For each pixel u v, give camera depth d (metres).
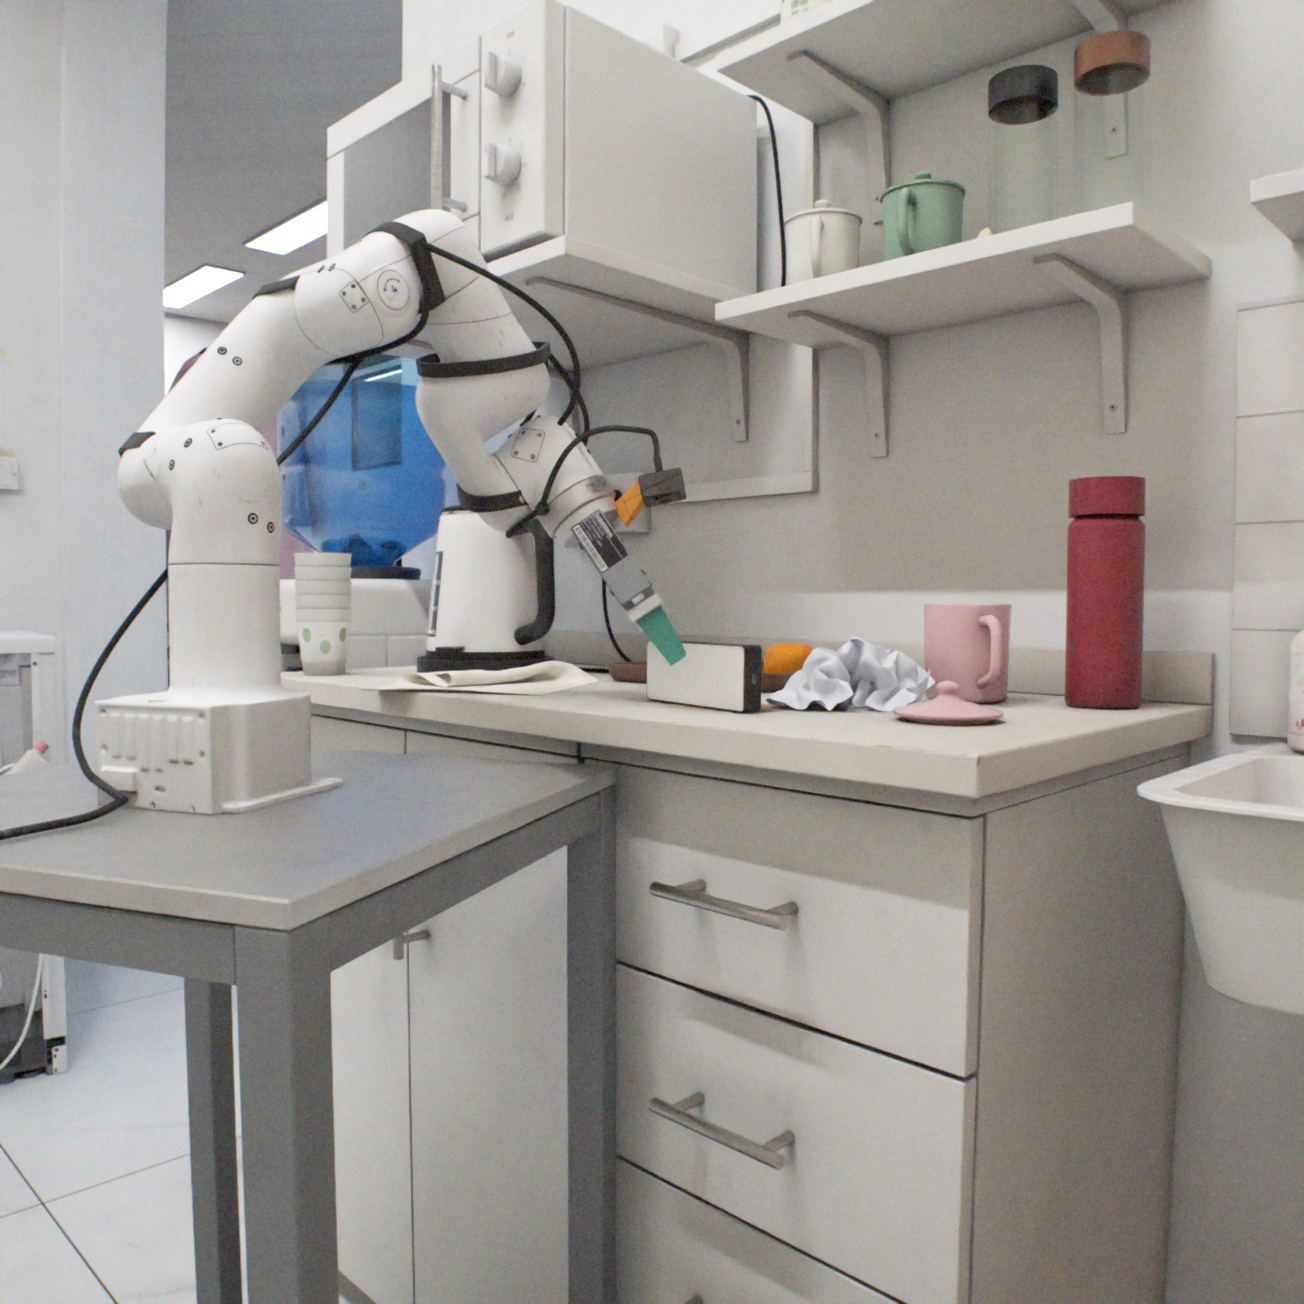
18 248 2.940
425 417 0.980
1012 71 1.005
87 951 0.569
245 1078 0.536
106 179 3.062
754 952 0.866
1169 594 1.047
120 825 0.691
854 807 0.794
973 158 1.178
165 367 8.655
